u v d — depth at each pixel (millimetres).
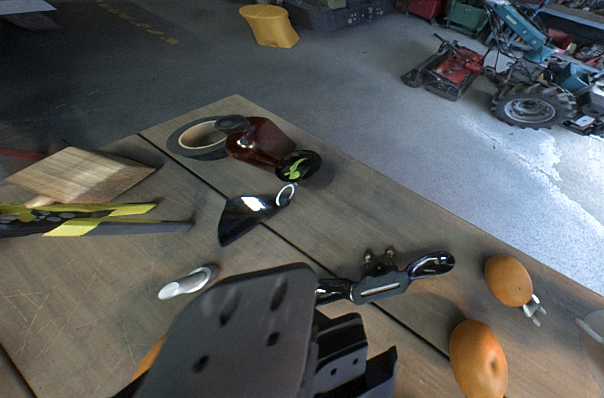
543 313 294
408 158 1240
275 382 66
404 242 338
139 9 1959
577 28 2695
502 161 1349
